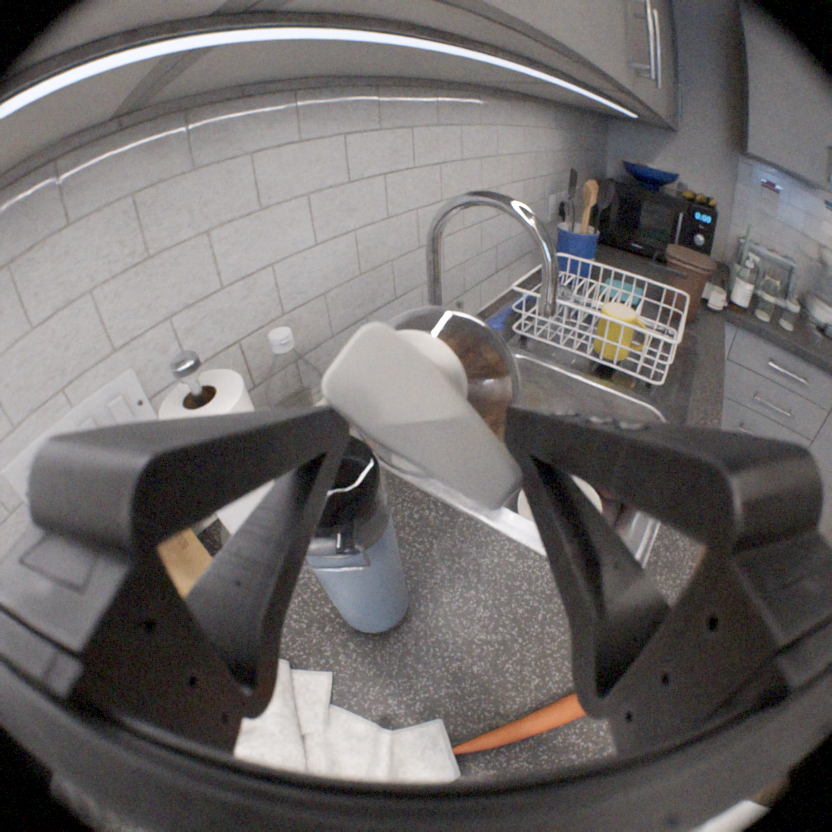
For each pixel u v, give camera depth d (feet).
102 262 0.959
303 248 1.636
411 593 1.478
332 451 0.307
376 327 0.271
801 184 2.753
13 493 0.865
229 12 0.329
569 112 3.175
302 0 0.363
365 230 1.880
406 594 1.333
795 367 2.958
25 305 0.768
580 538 0.229
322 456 0.291
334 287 1.880
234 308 1.484
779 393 3.243
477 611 1.401
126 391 1.186
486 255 2.925
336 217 1.702
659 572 1.412
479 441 0.259
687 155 3.830
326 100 1.338
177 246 1.172
